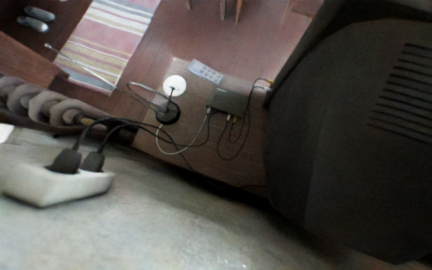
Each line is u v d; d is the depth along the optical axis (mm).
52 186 181
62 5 1494
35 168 187
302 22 1464
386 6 210
